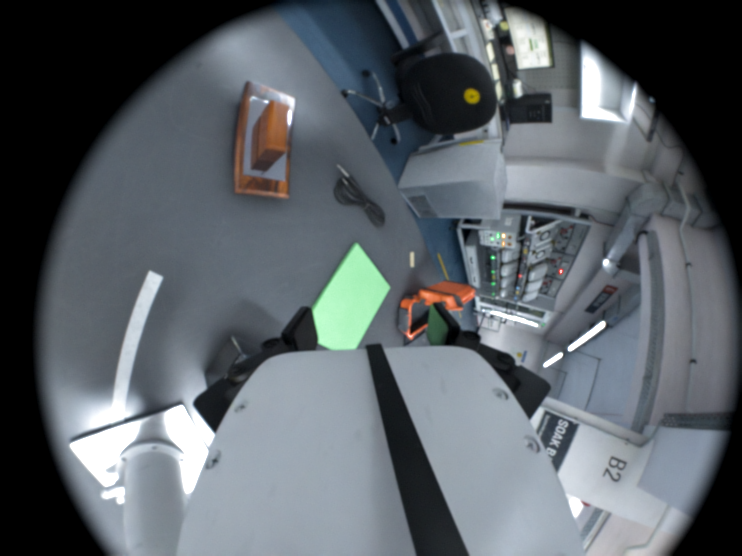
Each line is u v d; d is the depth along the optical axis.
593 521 0.627
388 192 0.403
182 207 0.147
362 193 0.341
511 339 5.857
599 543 0.519
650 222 0.827
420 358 0.069
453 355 0.072
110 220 0.084
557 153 1.235
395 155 1.305
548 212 1.972
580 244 1.835
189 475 0.219
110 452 0.111
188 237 0.167
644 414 0.656
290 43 0.106
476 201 1.278
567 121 0.882
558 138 1.088
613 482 0.580
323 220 0.312
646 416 0.665
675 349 0.598
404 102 0.726
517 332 5.816
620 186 0.952
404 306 0.589
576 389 3.270
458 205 1.416
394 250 0.495
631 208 0.939
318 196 0.285
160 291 0.159
